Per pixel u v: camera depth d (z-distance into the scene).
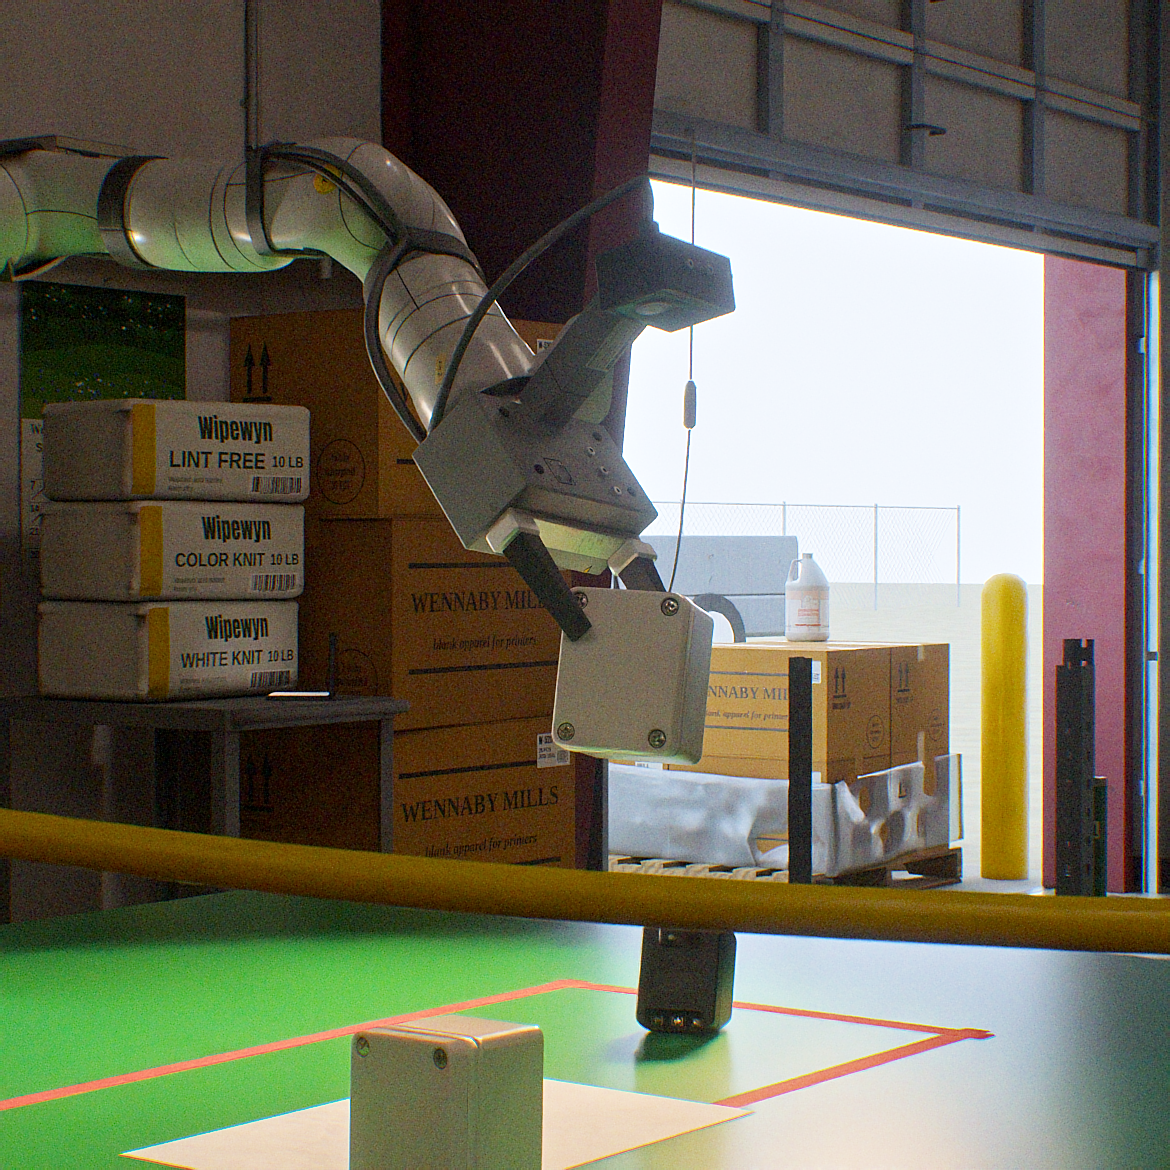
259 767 5.366
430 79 6.229
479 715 5.395
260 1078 1.635
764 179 7.050
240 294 5.827
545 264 6.037
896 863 8.931
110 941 2.195
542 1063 1.337
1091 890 3.578
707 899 0.298
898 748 8.928
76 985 1.978
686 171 6.755
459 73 6.178
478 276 1.551
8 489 5.300
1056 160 8.508
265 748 5.355
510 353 1.500
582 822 6.082
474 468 1.444
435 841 5.294
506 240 6.102
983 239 8.045
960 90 7.992
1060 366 9.122
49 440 4.999
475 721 5.384
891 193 7.552
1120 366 8.991
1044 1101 1.567
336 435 5.225
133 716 4.827
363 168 1.546
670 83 6.762
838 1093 1.590
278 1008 1.880
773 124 7.085
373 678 5.188
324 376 5.244
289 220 1.567
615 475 1.507
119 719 4.849
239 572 5.007
